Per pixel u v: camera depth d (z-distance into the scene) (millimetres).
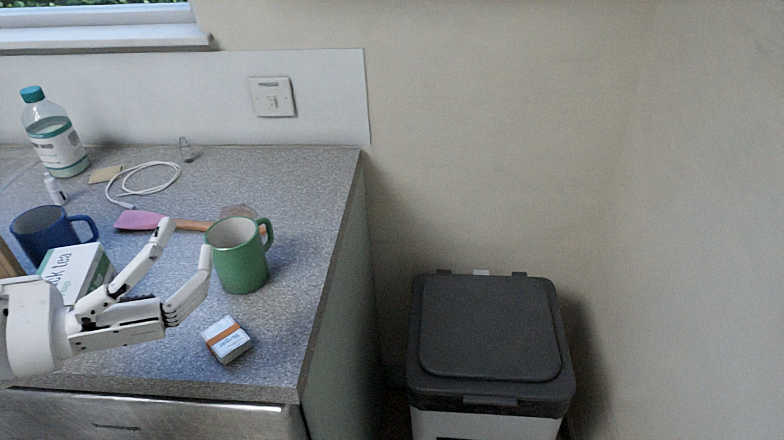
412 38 983
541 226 1226
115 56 1068
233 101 1104
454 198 1203
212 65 1058
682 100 802
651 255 911
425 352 1033
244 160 1114
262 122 1128
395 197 1219
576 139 1077
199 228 918
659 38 893
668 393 834
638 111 985
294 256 855
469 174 1158
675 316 813
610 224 1139
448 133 1100
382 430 1557
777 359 564
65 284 709
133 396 732
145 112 1144
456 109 1064
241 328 717
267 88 1066
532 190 1166
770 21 587
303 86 1065
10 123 1201
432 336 1064
